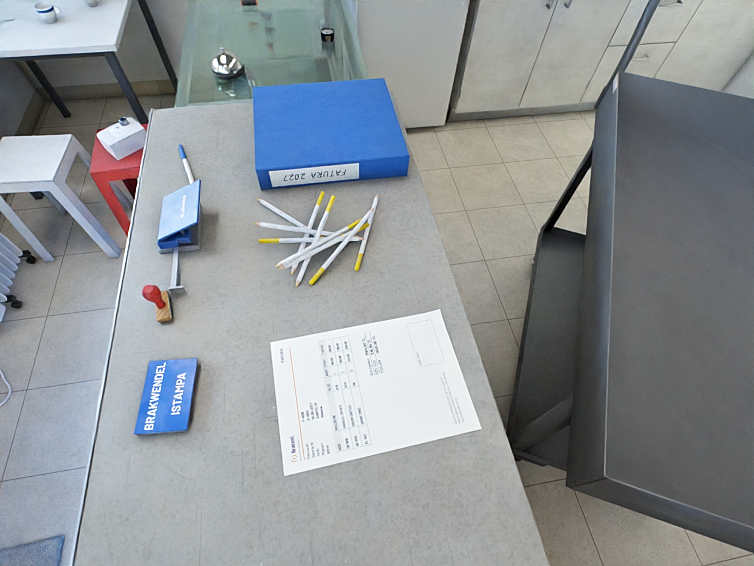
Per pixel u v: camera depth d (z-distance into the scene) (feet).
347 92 3.120
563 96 7.948
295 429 1.964
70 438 4.840
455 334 2.264
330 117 2.953
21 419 4.935
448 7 6.144
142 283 2.369
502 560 1.715
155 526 1.737
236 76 3.445
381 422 1.995
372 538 1.741
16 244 6.294
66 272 6.058
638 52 7.419
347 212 2.712
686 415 2.930
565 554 4.393
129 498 1.789
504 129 8.184
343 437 1.952
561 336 4.982
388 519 1.780
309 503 1.802
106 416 1.968
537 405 4.520
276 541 1.723
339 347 2.196
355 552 1.712
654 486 2.674
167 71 7.522
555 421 3.232
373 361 2.161
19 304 5.676
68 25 5.121
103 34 5.039
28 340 5.473
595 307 3.060
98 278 6.022
